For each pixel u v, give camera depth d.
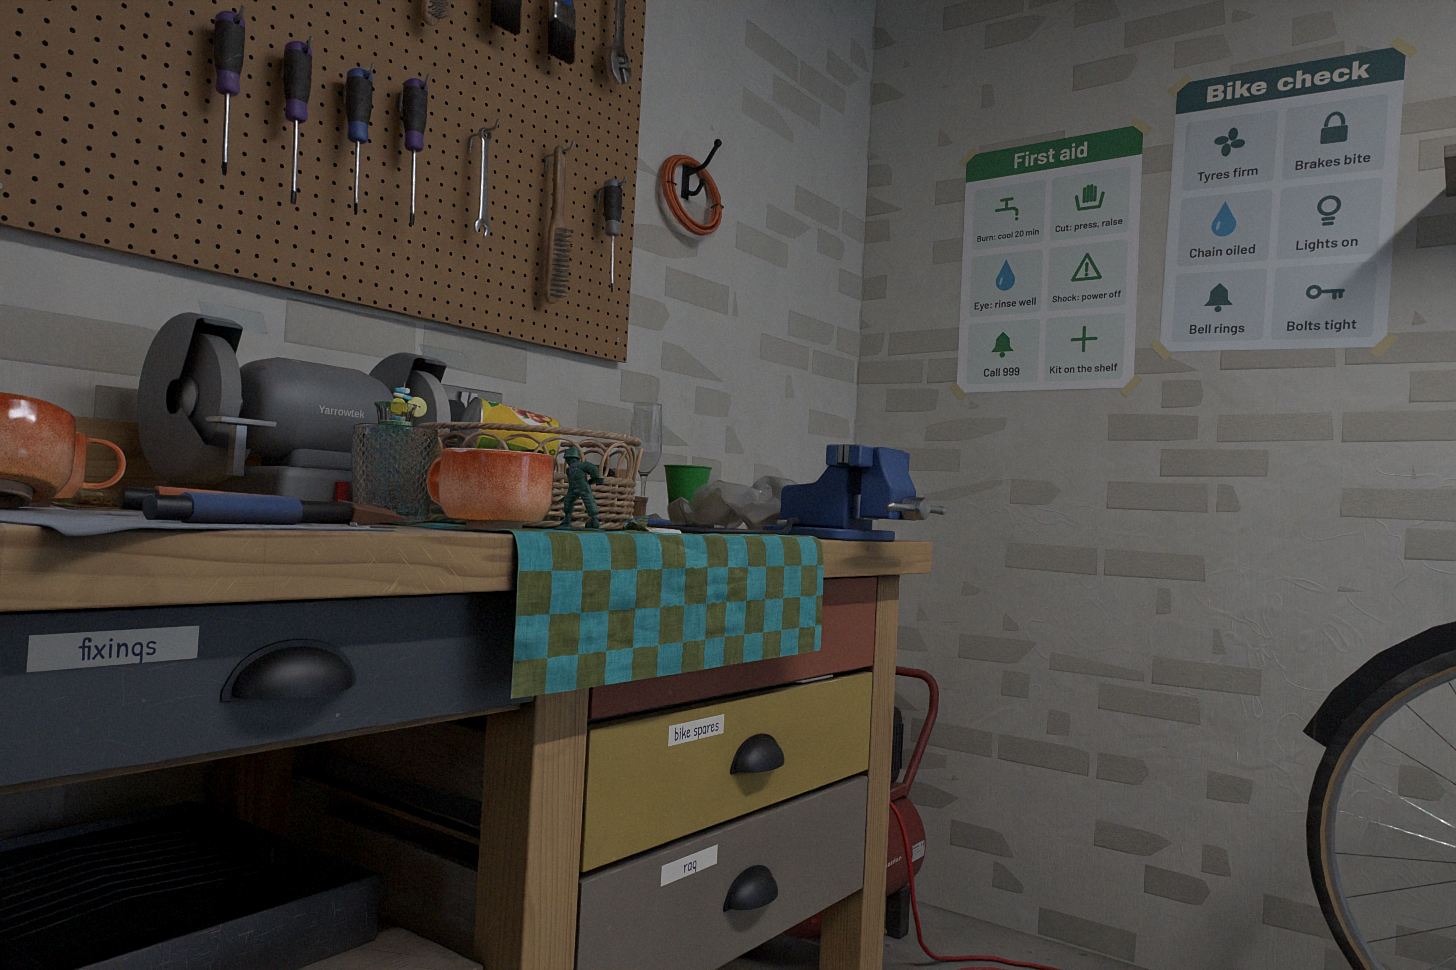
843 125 2.561
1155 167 2.230
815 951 2.148
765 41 2.273
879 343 2.616
